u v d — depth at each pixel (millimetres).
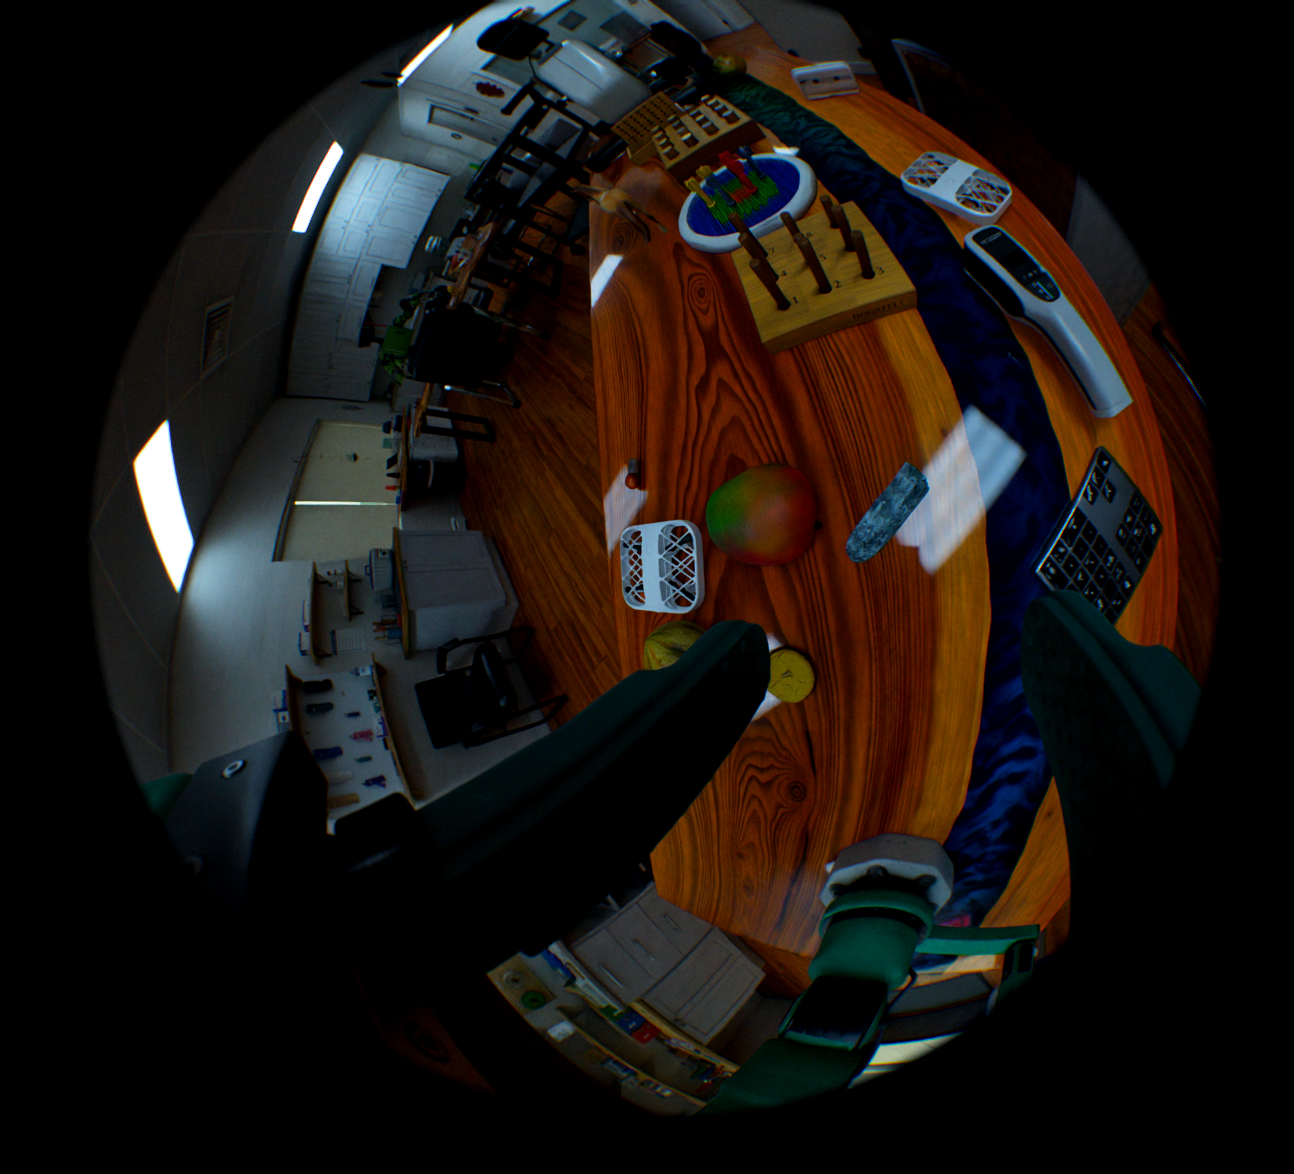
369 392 3620
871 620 278
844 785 281
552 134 1179
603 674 1747
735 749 380
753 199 303
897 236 201
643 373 471
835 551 304
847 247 219
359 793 1082
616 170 523
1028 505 169
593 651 1798
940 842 185
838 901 187
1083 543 121
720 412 387
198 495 910
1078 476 125
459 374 1892
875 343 254
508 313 2779
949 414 215
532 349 2307
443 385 1949
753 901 338
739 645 61
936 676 230
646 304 463
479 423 2874
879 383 259
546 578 2111
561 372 1988
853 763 278
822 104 162
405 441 3153
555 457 2014
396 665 1856
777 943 290
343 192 1137
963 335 187
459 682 1929
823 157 217
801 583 329
